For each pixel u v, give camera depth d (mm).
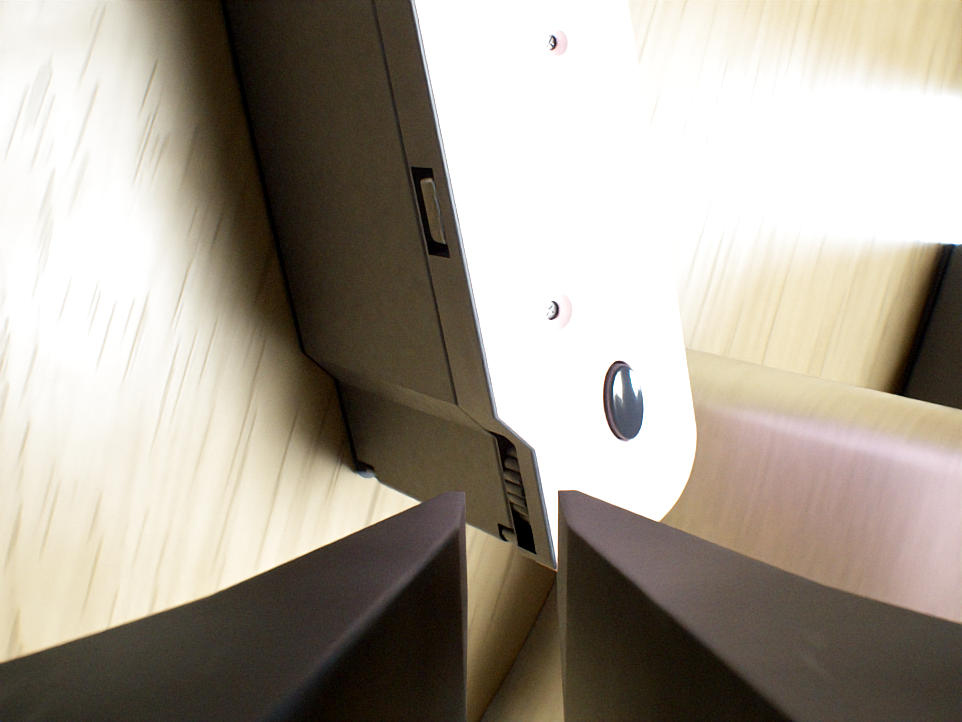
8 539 199
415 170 173
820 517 217
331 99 185
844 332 304
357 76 176
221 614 66
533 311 177
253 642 60
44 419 200
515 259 174
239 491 222
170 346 211
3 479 198
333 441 231
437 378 185
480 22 166
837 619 62
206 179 210
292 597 70
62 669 55
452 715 92
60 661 56
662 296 190
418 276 180
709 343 279
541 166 174
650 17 257
